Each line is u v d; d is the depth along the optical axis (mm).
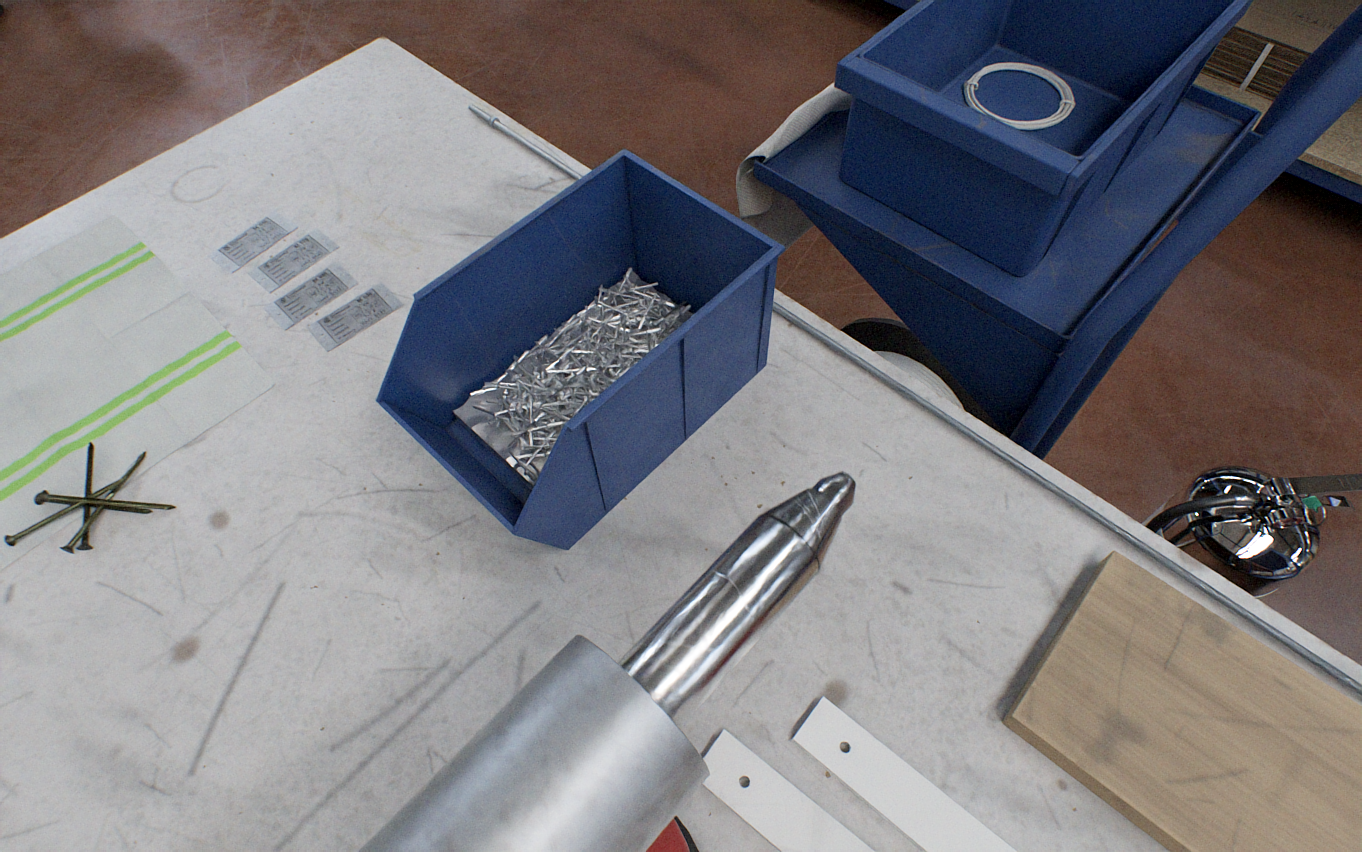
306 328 627
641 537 518
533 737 174
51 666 484
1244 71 1798
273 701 468
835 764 431
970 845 408
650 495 535
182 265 670
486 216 691
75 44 2397
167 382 600
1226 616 476
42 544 530
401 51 835
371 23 2406
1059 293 621
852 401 571
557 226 530
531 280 543
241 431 575
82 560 522
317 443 567
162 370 606
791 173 708
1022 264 617
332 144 753
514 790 167
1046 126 721
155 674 479
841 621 483
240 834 429
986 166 583
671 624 200
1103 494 1454
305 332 625
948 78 757
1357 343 1622
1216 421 1531
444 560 514
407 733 455
